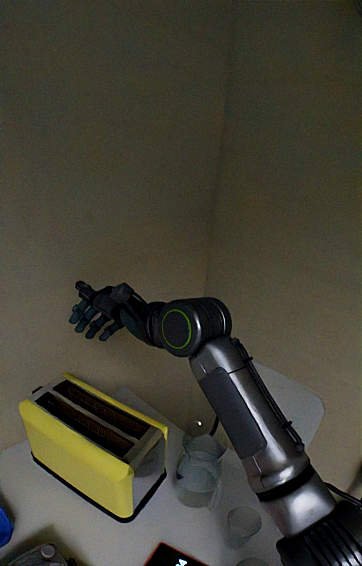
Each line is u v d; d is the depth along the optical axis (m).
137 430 0.669
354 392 0.933
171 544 0.561
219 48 0.887
